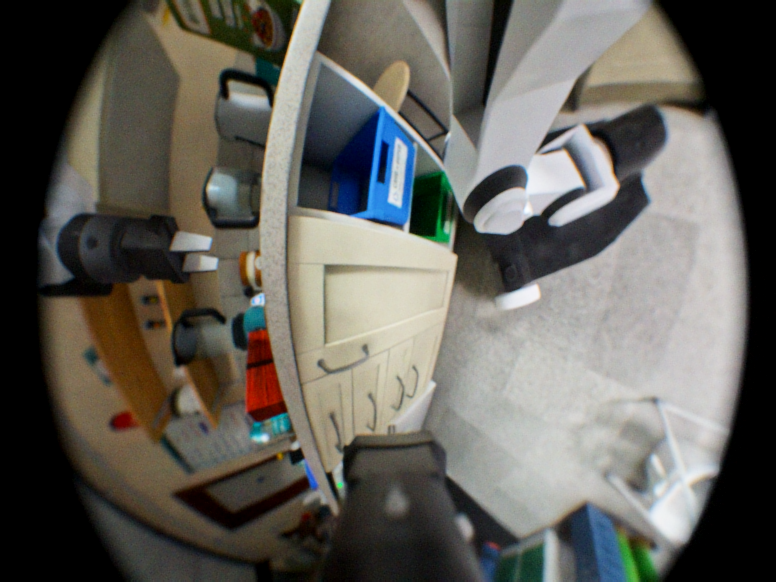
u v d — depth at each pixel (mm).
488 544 506
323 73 171
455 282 833
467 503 715
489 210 190
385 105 269
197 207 288
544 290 466
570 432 328
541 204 256
